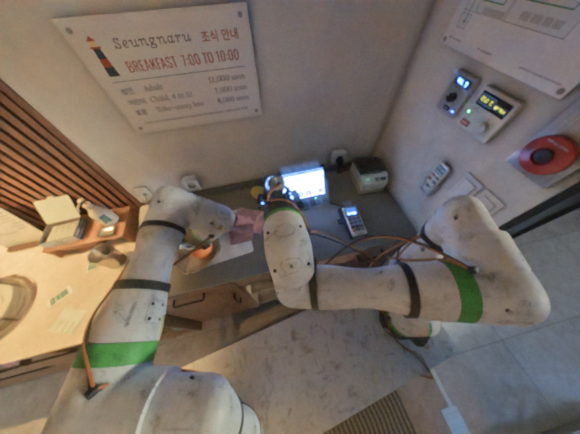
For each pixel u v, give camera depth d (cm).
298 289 42.0
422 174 88.9
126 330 35.9
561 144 44.3
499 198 61.9
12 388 141.2
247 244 98.2
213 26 59.2
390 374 78.9
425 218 92.6
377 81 86.4
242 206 111.9
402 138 96.1
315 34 67.9
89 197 100.4
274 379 79.1
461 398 130.8
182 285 88.0
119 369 33.5
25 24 52.1
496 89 55.9
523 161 51.0
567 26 42.3
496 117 56.7
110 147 82.6
